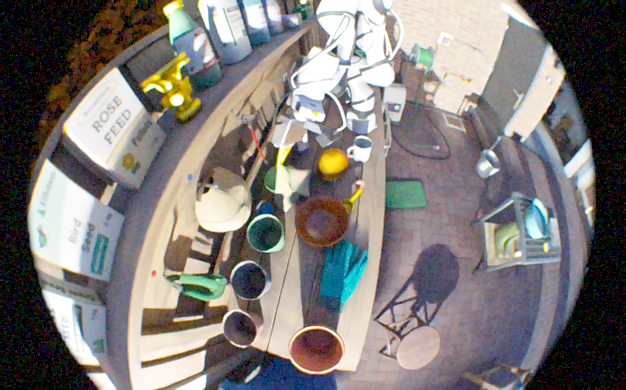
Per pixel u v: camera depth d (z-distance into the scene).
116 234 0.136
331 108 1.004
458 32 0.967
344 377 0.911
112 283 0.111
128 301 0.102
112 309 0.095
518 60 0.533
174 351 0.327
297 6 0.724
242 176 0.699
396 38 1.445
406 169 1.671
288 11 0.657
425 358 0.599
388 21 1.268
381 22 0.402
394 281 1.232
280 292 0.591
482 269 0.987
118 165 0.131
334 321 0.522
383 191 0.721
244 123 0.564
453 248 1.254
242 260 0.655
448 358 0.797
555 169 1.257
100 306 0.084
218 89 0.252
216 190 0.404
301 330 0.407
